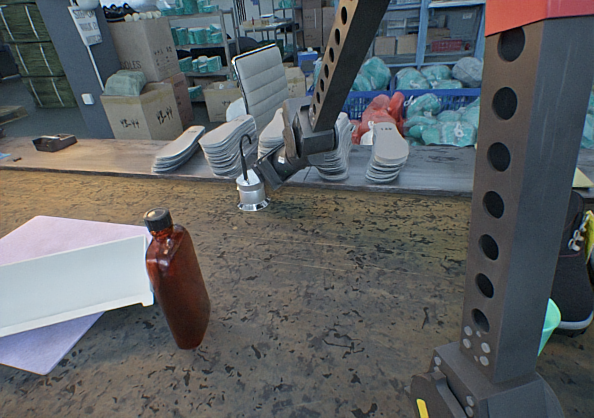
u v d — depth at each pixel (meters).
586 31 0.147
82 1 2.761
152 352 0.505
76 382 0.474
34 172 1.144
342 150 0.924
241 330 0.524
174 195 0.918
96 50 3.050
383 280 0.586
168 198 0.907
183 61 4.217
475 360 0.232
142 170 1.080
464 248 0.636
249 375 0.460
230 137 0.998
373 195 0.827
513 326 0.204
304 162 0.637
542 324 0.209
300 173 0.963
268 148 0.909
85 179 1.059
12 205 0.952
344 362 0.464
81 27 2.814
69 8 2.721
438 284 0.567
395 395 0.421
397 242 0.669
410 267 0.607
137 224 0.811
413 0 4.818
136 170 1.084
